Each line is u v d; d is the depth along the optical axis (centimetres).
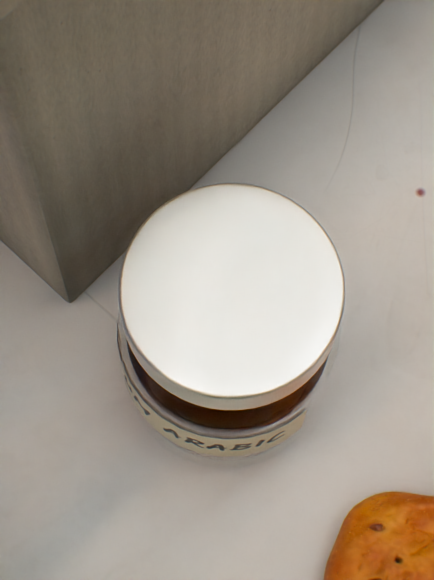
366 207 44.8
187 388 34.1
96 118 34.1
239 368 34.3
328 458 42.3
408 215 44.8
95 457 42.2
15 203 37.4
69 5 28.5
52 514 41.6
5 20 26.9
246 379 34.2
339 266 35.1
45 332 43.4
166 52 34.8
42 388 42.8
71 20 29.1
